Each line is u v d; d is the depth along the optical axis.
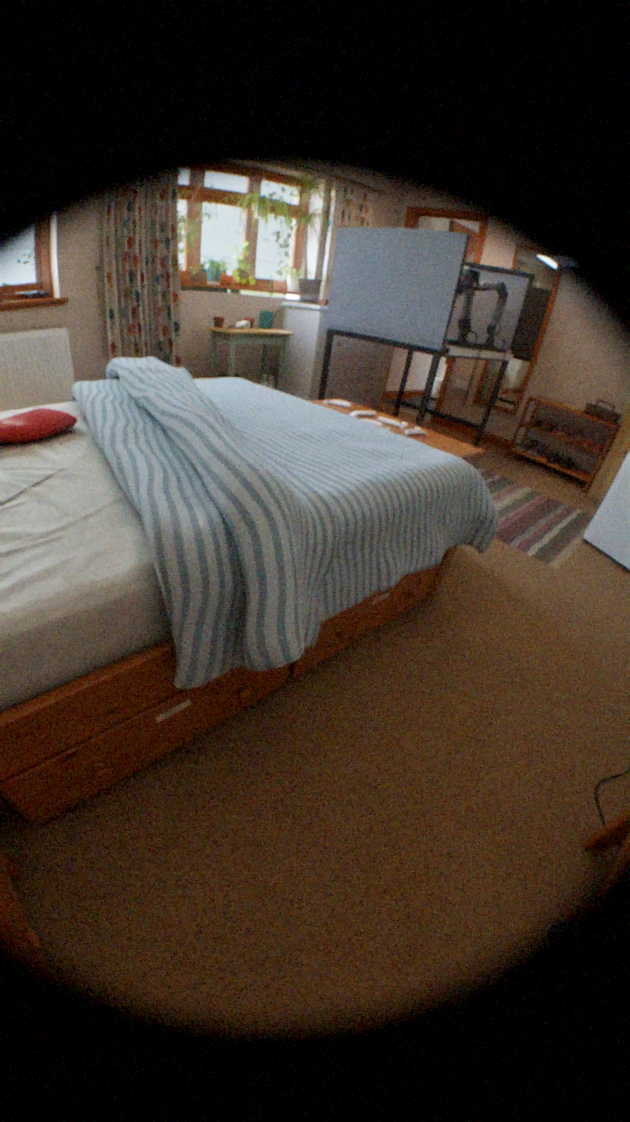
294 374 3.320
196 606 0.671
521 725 1.150
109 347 2.511
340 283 2.451
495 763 1.046
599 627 1.560
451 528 1.238
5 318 2.101
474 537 1.327
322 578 0.855
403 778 0.999
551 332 2.837
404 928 0.730
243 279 2.877
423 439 1.744
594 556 2.059
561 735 1.127
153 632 0.750
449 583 1.710
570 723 1.164
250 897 0.764
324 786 0.969
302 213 2.717
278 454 1.093
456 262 1.883
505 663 1.354
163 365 1.479
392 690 1.224
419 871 0.822
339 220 2.917
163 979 0.630
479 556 1.918
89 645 0.668
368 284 2.316
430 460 1.168
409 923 0.738
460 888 0.794
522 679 1.299
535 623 1.544
